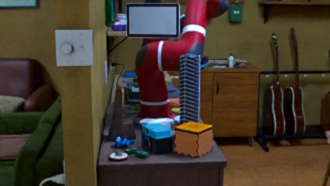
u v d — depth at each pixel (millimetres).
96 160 1611
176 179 1629
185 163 1609
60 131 2125
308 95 4693
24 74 4122
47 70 4403
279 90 4285
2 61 4116
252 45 4534
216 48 4508
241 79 4160
